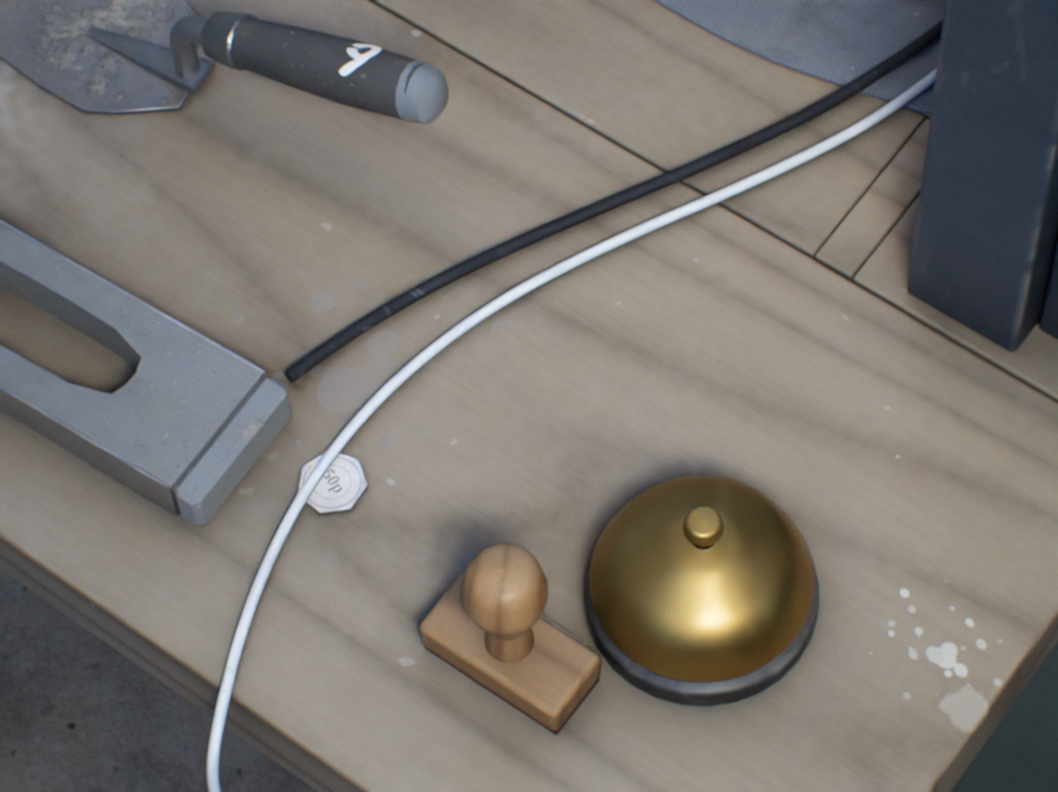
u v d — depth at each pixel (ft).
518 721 3.512
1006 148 3.411
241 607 3.601
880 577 3.592
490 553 3.354
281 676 3.553
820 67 3.976
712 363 3.753
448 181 3.909
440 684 3.540
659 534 3.456
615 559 3.476
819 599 3.580
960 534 3.618
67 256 3.869
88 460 3.701
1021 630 3.550
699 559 3.428
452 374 3.758
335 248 3.861
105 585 3.623
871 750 3.478
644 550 3.457
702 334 3.776
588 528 3.640
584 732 3.502
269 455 3.707
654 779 3.469
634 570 3.454
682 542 3.439
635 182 3.898
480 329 3.791
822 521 3.634
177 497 3.613
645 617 3.439
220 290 3.834
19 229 3.893
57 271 3.771
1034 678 4.324
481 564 3.347
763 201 3.875
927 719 3.496
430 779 3.479
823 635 3.556
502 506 3.659
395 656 3.561
